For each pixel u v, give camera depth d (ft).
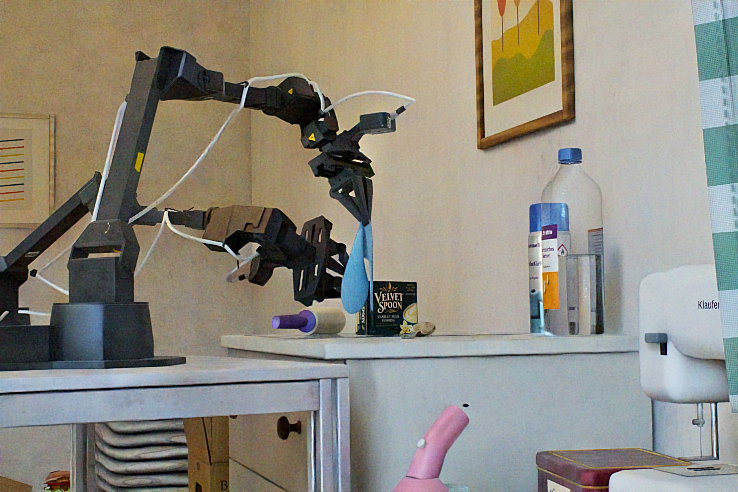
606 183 6.461
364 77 10.646
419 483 4.819
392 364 5.568
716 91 1.431
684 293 3.945
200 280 15.008
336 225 11.508
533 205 6.373
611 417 5.851
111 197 5.549
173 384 4.777
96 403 4.639
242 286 15.145
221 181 15.145
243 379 4.910
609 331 6.430
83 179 14.690
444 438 4.910
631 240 6.209
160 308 14.857
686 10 5.718
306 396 5.040
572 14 6.828
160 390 4.757
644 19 6.086
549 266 5.974
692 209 5.669
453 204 8.598
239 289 15.133
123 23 14.921
